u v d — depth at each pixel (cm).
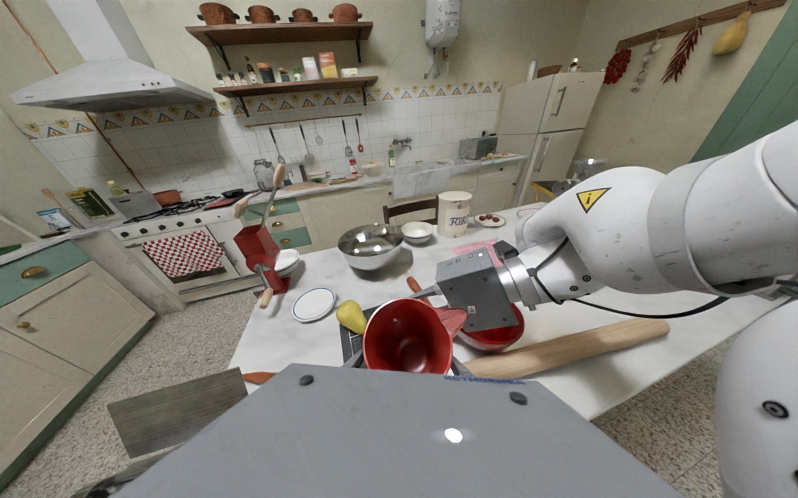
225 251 153.6
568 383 32.2
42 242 106.0
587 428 5.7
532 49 193.3
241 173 181.5
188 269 151.8
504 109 211.3
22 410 85.9
